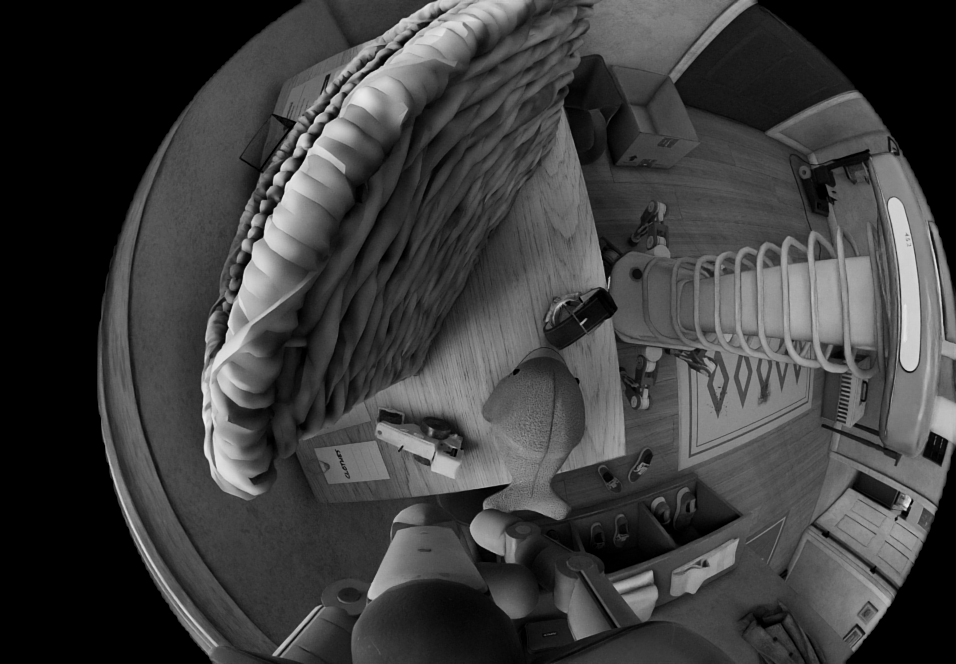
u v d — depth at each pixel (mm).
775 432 1315
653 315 816
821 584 1183
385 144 56
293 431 85
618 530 1128
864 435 1100
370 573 401
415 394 316
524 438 222
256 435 63
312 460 312
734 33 307
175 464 113
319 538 312
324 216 53
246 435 59
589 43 583
